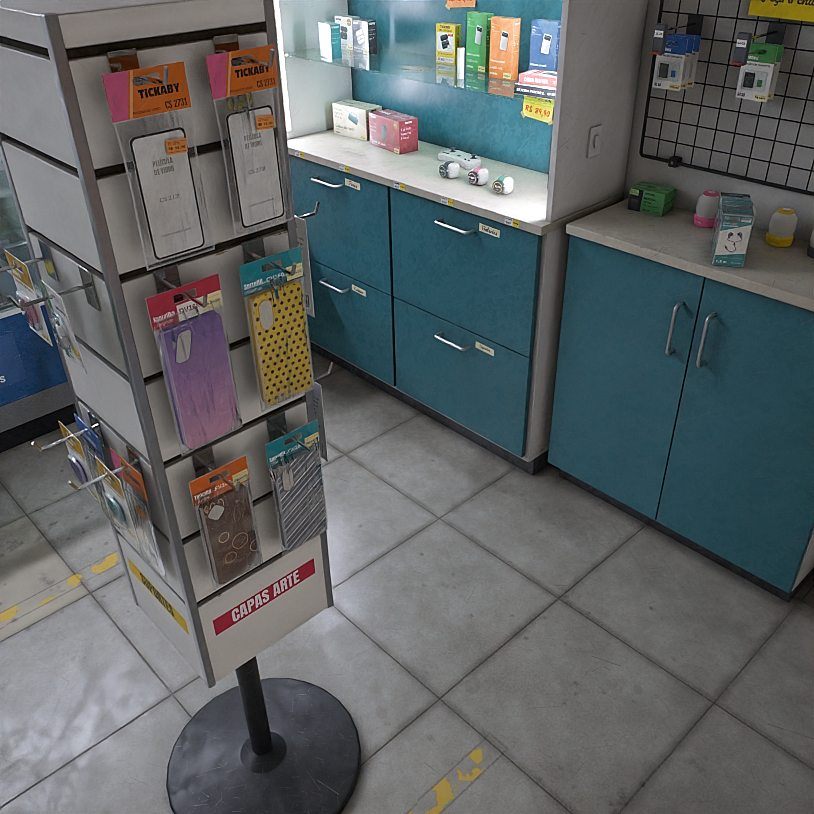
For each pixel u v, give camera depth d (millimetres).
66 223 933
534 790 1663
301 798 1628
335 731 1759
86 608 2112
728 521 2046
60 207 927
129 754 1751
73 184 867
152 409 1010
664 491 2166
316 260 2874
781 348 1753
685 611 2063
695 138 1995
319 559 1368
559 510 2406
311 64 2733
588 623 2037
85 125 815
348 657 1961
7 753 1758
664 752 1730
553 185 2000
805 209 1890
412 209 2383
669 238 1945
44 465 2646
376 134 2662
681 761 1711
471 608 2087
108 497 1138
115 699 1871
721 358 1874
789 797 1639
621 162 2171
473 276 2302
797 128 1832
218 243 982
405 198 2386
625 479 2255
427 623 2047
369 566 2223
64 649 1998
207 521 1090
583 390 2240
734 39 1857
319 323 3028
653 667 1918
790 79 1801
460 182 2343
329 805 1620
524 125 2386
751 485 1951
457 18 2413
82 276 957
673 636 1996
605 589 2134
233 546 1142
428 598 2119
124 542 1341
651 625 2027
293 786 1646
